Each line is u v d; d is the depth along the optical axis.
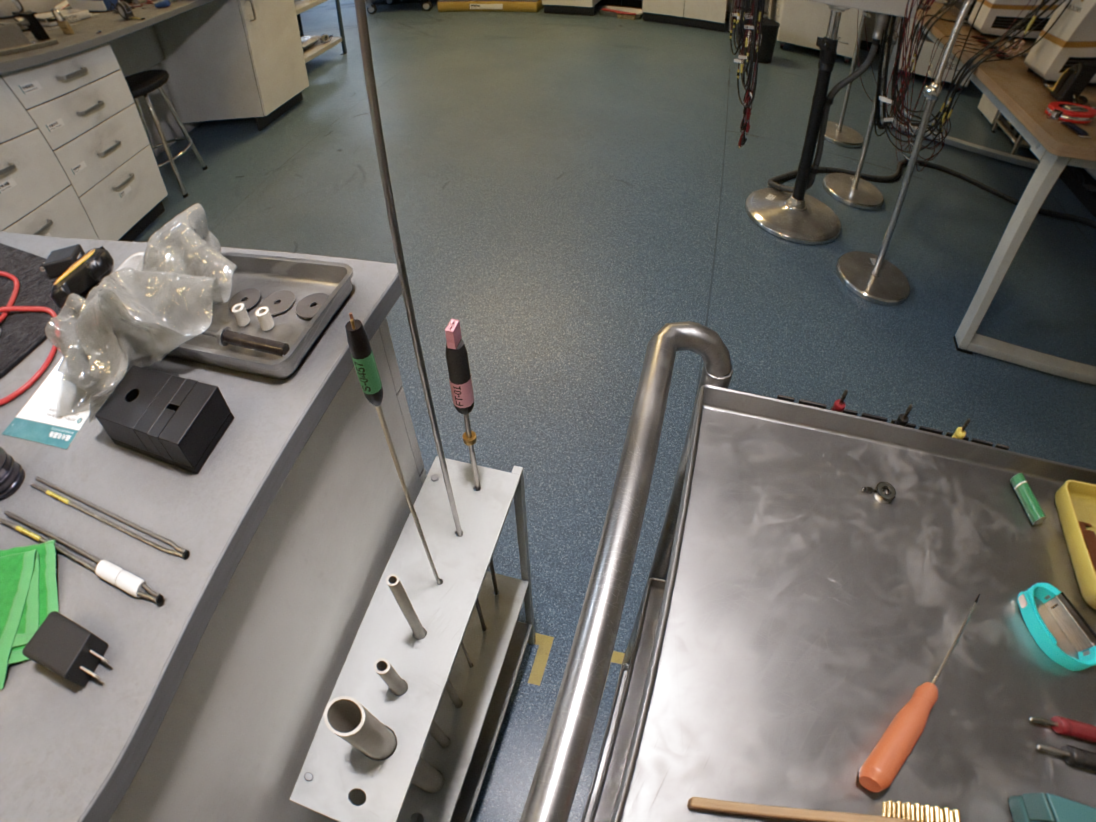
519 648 1.110
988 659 0.355
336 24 4.628
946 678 0.350
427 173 2.503
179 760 0.360
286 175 2.581
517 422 1.617
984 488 0.452
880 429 0.479
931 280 2.053
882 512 0.443
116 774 0.290
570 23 4.199
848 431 0.492
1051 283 2.100
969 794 0.298
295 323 0.544
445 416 1.632
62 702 0.311
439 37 4.004
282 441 0.457
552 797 0.264
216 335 0.517
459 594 0.668
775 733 0.341
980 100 3.423
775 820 0.303
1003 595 0.386
